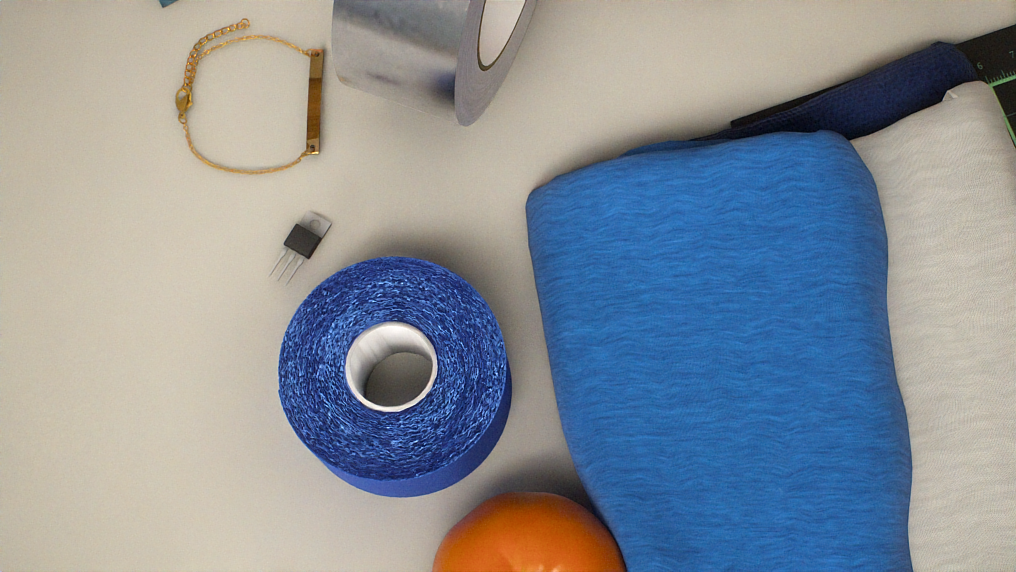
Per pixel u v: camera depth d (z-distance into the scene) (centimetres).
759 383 50.7
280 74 58.2
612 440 50.9
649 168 52.0
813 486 49.4
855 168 51.1
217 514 54.2
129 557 53.9
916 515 50.6
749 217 51.4
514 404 54.7
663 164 51.9
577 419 51.7
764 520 50.2
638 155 52.4
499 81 56.7
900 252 51.8
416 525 53.8
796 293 50.6
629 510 49.8
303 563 53.6
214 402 55.2
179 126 57.8
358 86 52.7
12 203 57.3
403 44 49.4
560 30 58.1
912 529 50.6
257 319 55.8
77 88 58.4
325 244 56.4
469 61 50.8
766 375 50.7
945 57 54.5
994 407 50.2
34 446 55.0
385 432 50.8
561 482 53.9
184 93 58.1
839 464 49.1
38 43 58.9
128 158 57.6
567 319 52.8
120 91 58.3
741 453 50.6
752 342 51.0
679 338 51.5
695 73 57.5
